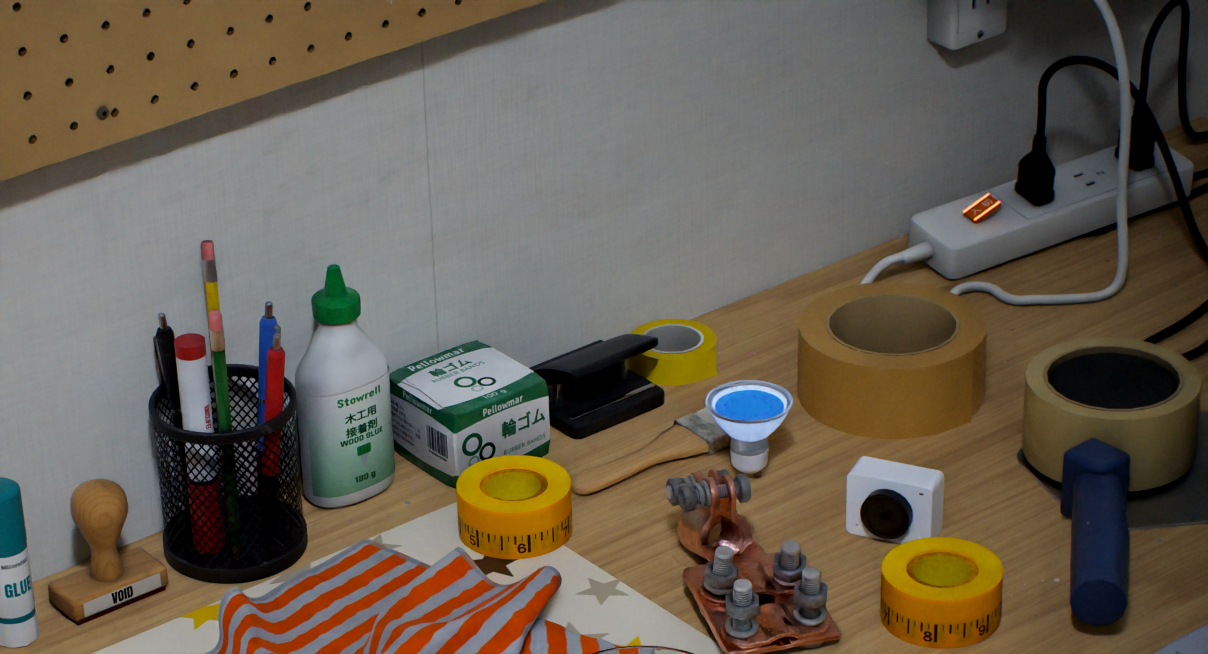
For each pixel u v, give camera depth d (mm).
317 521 1905
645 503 1904
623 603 1812
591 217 2012
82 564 1878
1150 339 2031
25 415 1819
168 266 1835
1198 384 1883
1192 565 1817
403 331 1959
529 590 1773
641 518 1890
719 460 1941
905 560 1779
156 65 1741
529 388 1923
